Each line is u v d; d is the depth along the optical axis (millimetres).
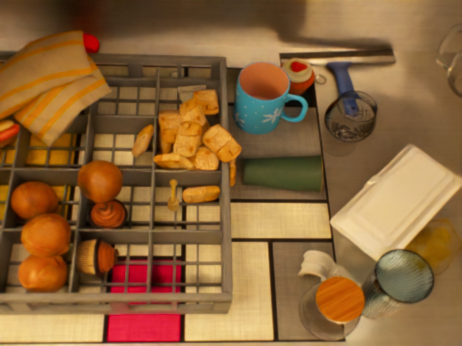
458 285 1025
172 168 1029
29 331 933
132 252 1011
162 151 1073
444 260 1046
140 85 1178
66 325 942
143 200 1061
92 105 1083
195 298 881
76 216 1037
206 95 1071
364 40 1252
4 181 1040
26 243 885
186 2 1137
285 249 1034
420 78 1252
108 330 943
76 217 1036
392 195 1010
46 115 1020
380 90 1228
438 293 1016
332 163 1131
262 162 1055
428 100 1224
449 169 1143
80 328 941
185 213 1054
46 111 1019
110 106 1157
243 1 1138
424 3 1154
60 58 1022
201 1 1136
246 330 958
